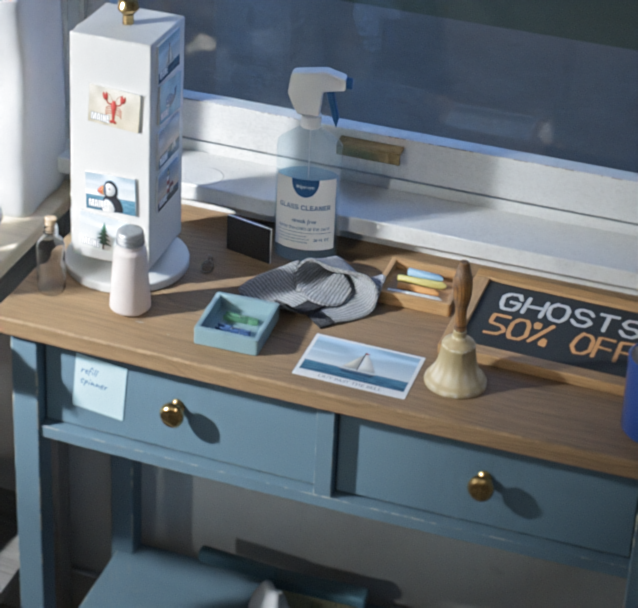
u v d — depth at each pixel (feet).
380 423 7.067
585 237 7.938
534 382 7.101
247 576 8.906
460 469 7.022
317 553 8.924
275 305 7.409
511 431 6.759
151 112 7.326
